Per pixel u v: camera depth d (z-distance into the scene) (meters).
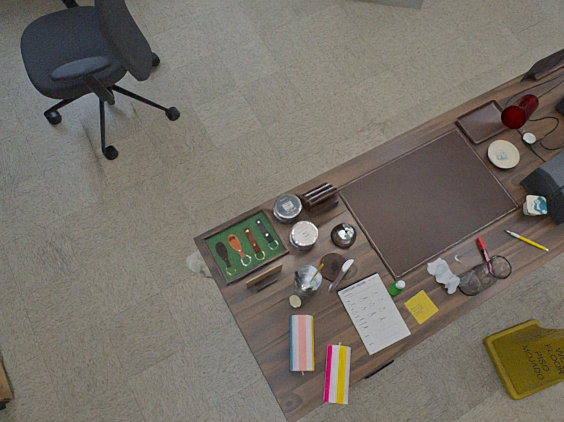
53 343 2.176
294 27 2.966
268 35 2.931
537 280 2.410
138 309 2.255
